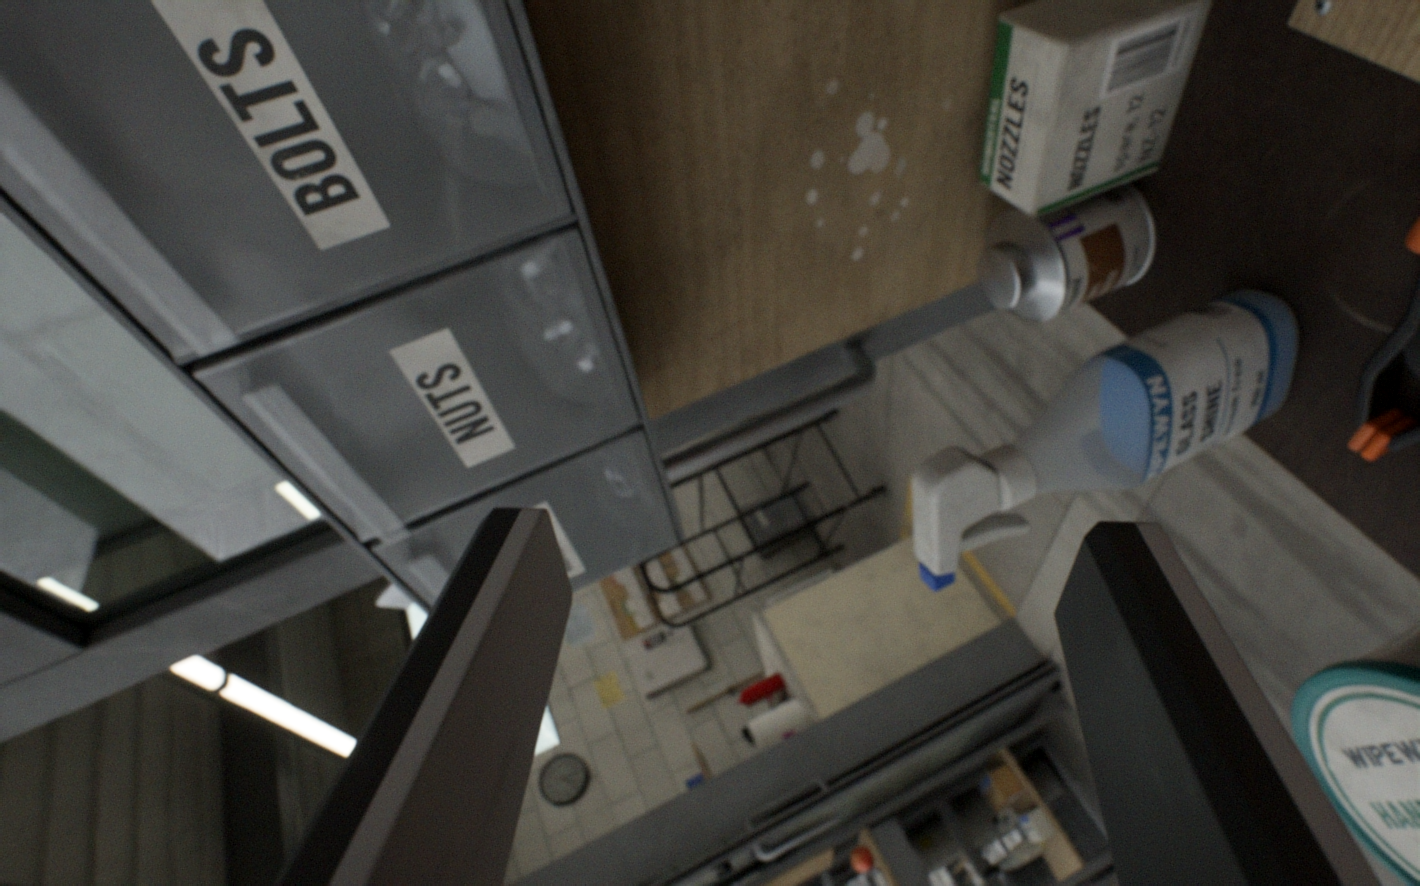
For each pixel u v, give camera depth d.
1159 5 0.414
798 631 3.156
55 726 2.659
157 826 2.899
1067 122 0.435
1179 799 0.069
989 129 0.482
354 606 5.361
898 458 3.396
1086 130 0.446
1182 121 0.470
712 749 4.534
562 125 0.388
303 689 4.469
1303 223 0.427
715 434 6.001
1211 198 0.473
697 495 5.664
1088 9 0.422
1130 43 0.415
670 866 2.561
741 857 3.053
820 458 4.520
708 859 2.486
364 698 4.933
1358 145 0.384
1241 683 0.072
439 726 0.071
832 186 0.498
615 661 4.930
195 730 3.360
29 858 2.358
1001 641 2.928
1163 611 0.080
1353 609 1.508
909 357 2.876
